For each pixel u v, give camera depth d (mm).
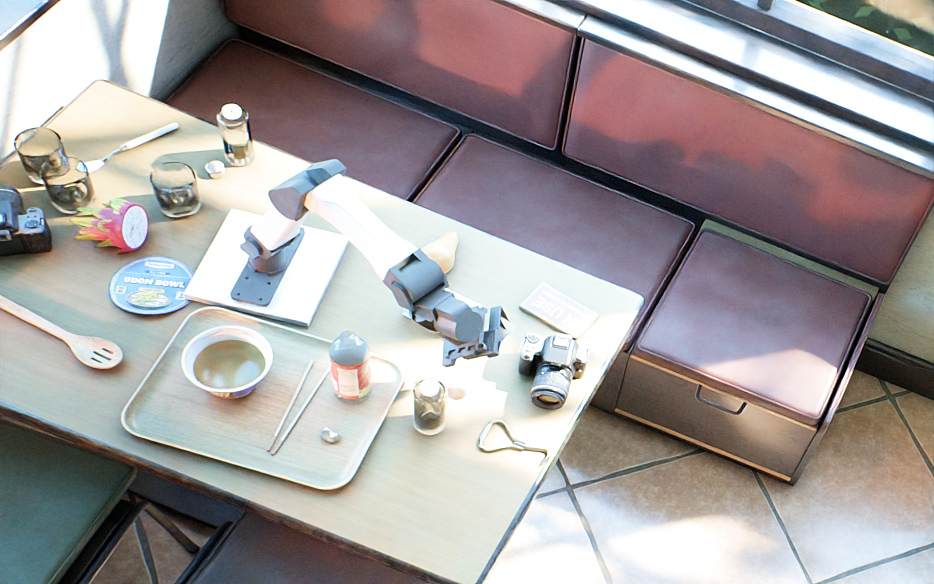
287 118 3042
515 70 2923
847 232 3000
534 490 2370
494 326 2253
